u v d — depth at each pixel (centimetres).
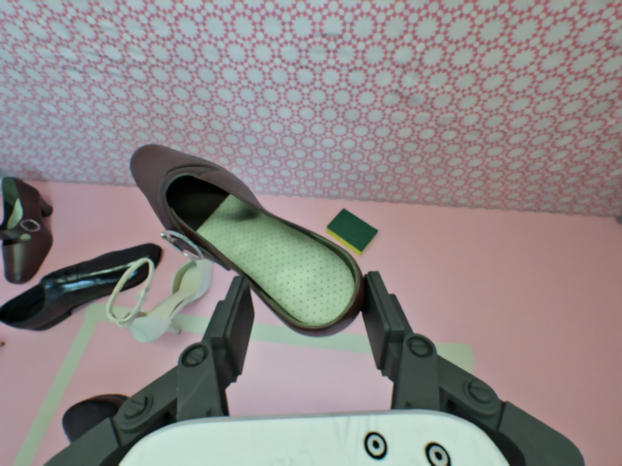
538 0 25.9
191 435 6.1
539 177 48.8
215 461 5.6
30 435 41.1
